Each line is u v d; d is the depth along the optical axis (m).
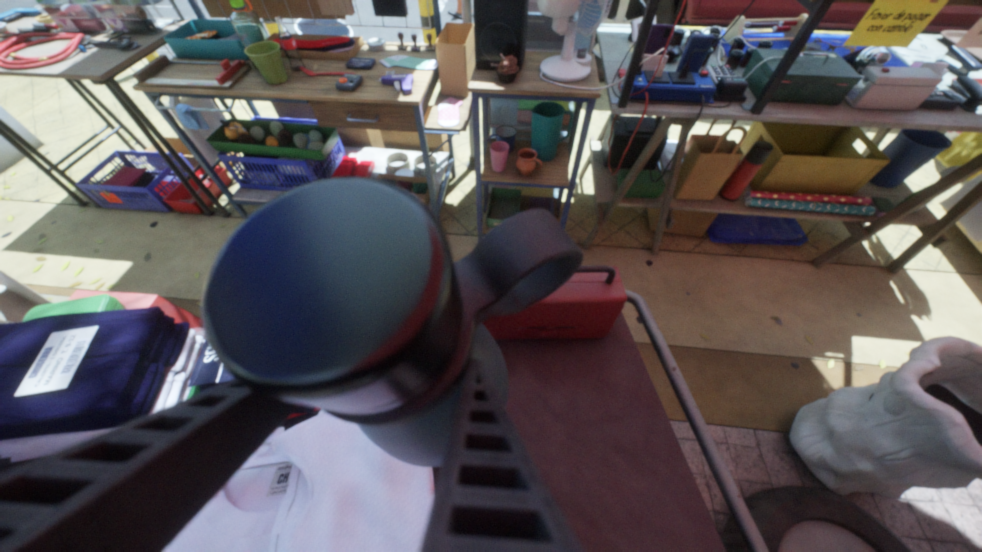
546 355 0.632
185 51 1.421
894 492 0.998
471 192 2.022
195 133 1.597
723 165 1.433
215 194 1.989
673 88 1.101
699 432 0.584
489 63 1.175
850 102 1.118
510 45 1.121
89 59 1.360
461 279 0.100
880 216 1.507
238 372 0.055
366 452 0.370
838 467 1.039
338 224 0.066
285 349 0.055
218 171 2.054
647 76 1.125
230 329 0.057
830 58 1.125
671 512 0.493
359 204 0.068
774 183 1.560
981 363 0.876
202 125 1.384
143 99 2.671
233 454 0.073
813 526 0.987
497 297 0.097
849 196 1.530
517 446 0.061
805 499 0.999
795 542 0.965
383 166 1.913
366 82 1.318
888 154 1.557
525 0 1.026
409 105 1.276
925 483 0.890
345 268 0.062
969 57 1.211
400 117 1.318
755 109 1.082
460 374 0.092
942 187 1.290
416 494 0.356
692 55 1.153
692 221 1.735
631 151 1.636
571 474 0.521
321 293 0.060
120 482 0.051
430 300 0.059
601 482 0.515
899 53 1.336
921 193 1.346
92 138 1.980
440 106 1.429
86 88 1.878
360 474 0.363
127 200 1.904
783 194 1.540
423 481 0.359
